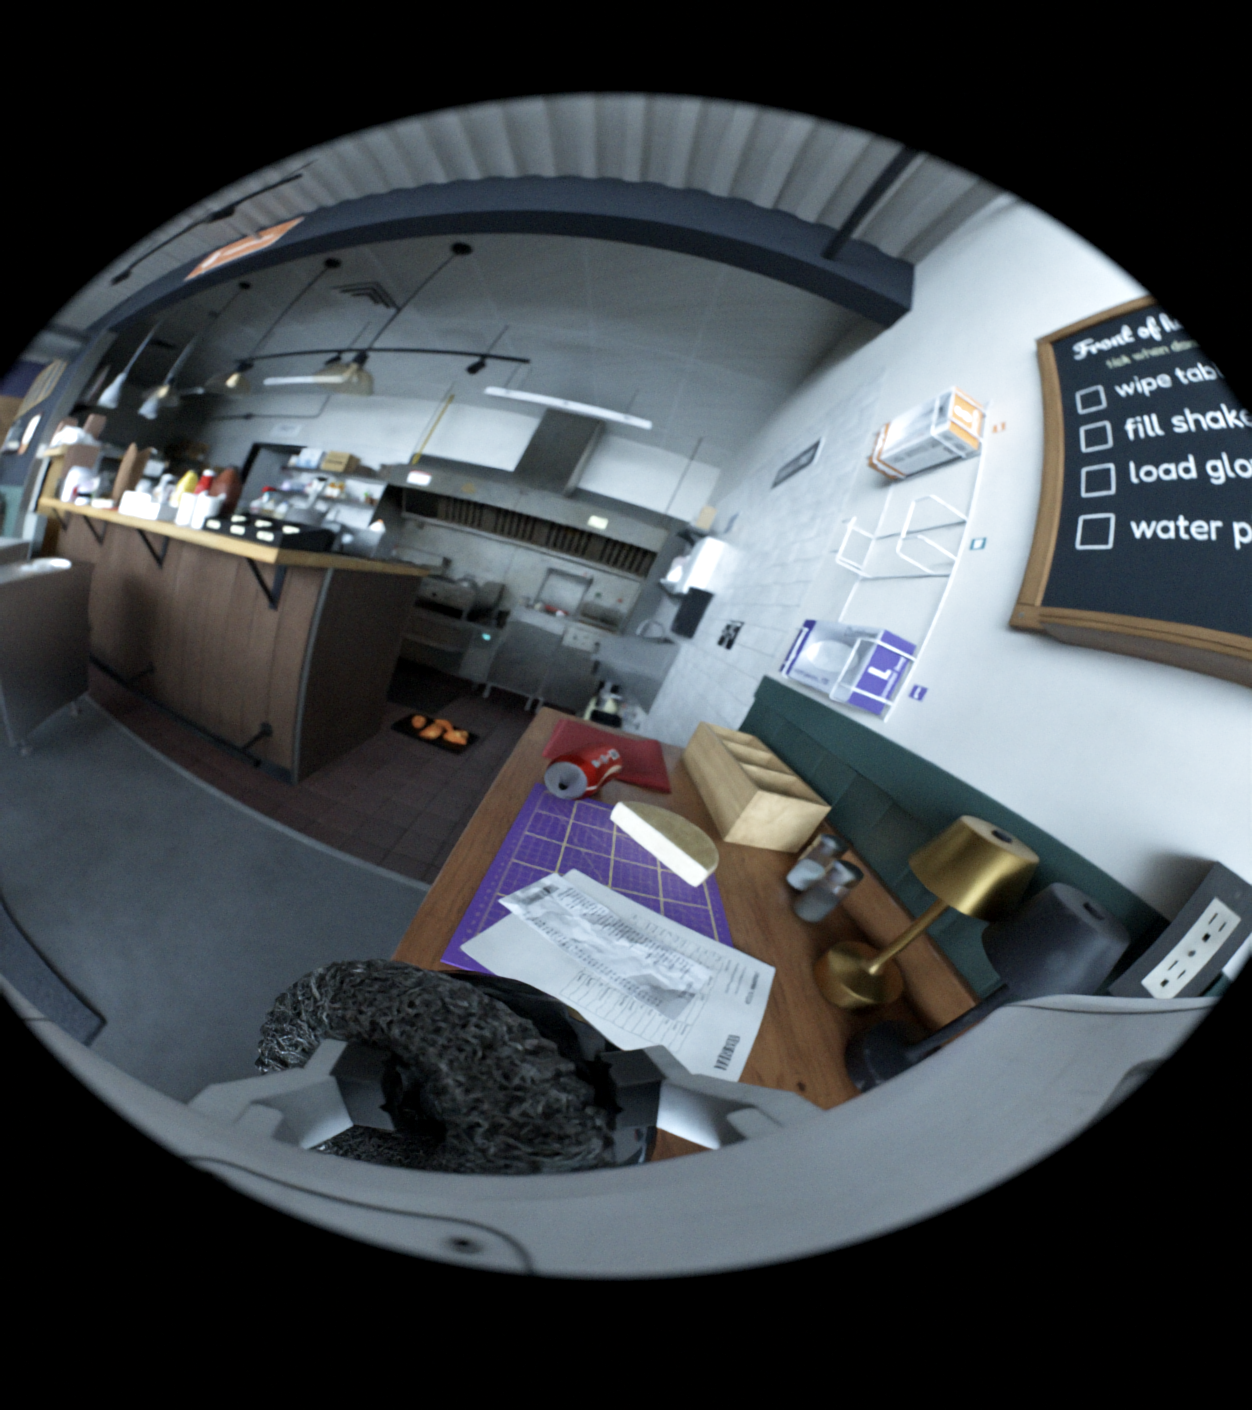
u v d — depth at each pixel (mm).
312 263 701
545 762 561
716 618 1584
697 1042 175
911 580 526
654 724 1859
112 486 1077
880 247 411
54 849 357
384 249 739
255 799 1138
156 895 542
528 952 228
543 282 1152
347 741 1694
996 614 348
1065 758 219
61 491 653
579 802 475
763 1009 212
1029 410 266
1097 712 197
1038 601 277
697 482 3432
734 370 1701
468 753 2198
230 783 1137
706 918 318
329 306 1241
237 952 561
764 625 1072
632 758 674
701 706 1320
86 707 906
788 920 341
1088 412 162
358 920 878
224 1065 230
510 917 258
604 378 2202
